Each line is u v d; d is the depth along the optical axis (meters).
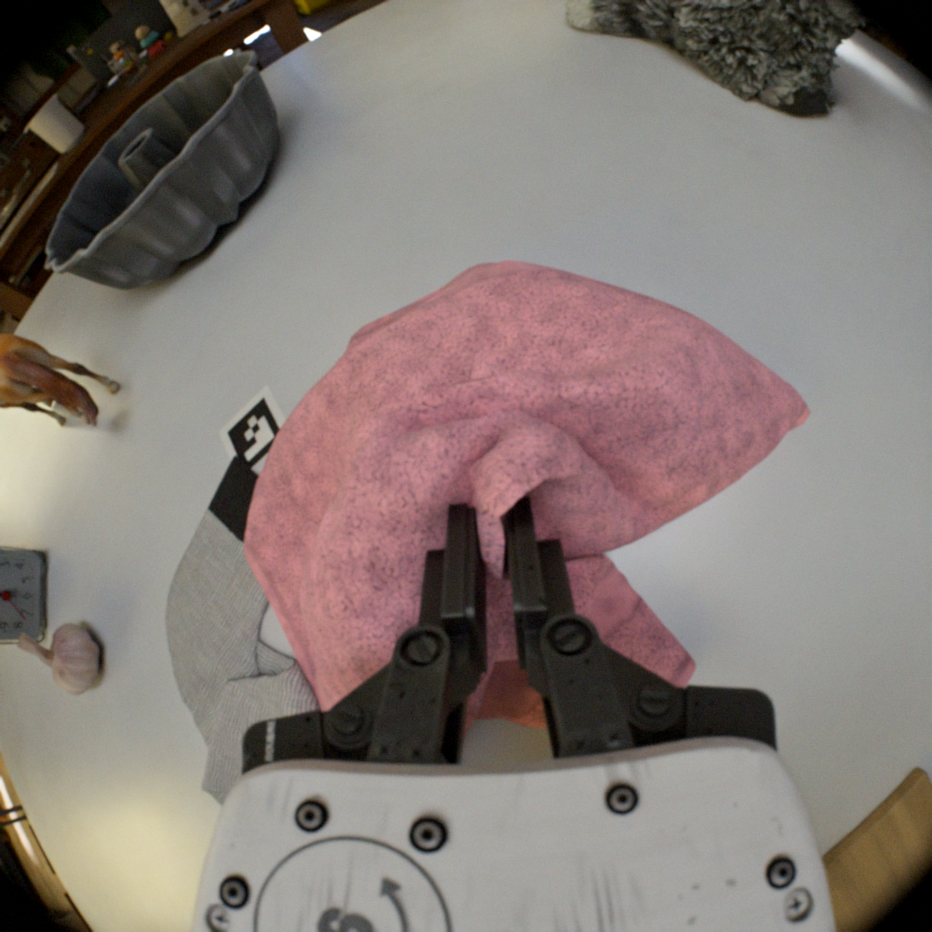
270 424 0.242
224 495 0.237
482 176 0.248
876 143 0.188
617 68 0.252
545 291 0.157
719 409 0.131
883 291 0.174
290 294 0.261
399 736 0.068
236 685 0.202
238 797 0.053
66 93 1.709
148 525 0.253
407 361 0.163
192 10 0.649
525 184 0.239
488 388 0.121
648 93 0.239
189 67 0.694
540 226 0.230
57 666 0.209
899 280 0.172
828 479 0.169
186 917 0.186
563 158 0.238
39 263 1.306
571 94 0.253
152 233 0.228
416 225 0.250
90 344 0.324
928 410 0.157
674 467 0.138
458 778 0.055
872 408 0.167
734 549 0.175
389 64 0.315
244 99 0.220
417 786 0.055
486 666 0.104
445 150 0.262
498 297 0.161
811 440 0.174
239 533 0.229
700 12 0.180
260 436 0.242
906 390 0.163
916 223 0.172
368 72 0.318
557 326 0.153
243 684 0.202
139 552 0.251
